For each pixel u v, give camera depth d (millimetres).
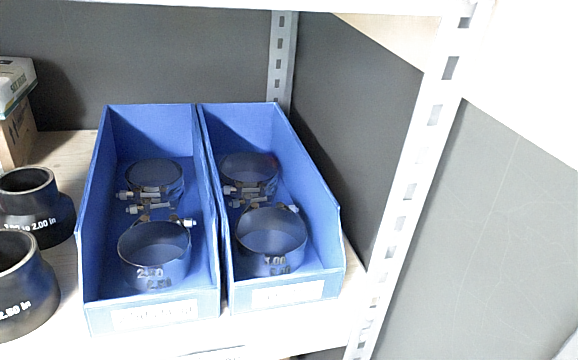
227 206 587
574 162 254
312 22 675
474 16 287
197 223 550
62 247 497
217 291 408
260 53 765
